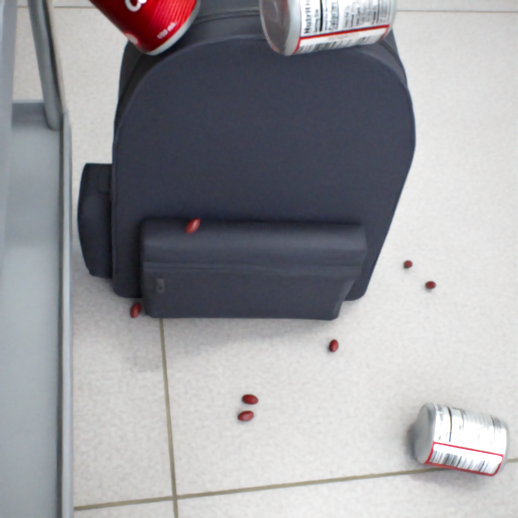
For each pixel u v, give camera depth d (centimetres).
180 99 63.5
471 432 78.5
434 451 78.3
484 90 120.2
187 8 57.4
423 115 115.1
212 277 79.3
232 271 78.7
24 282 72.3
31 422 64.6
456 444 78.1
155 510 76.5
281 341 89.5
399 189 76.0
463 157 111.0
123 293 89.2
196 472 79.2
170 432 81.6
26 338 69.0
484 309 95.8
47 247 74.9
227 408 83.8
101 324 87.8
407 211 103.6
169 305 84.5
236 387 85.4
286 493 79.2
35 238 75.4
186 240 75.8
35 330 69.6
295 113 65.6
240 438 82.0
